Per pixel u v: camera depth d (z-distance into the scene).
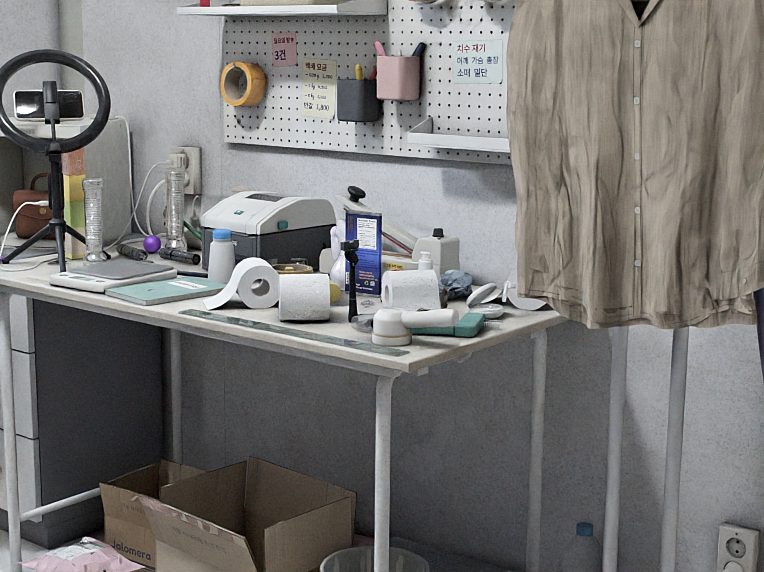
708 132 1.802
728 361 2.273
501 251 2.553
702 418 2.322
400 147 2.655
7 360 2.728
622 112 1.899
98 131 2.749
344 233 2.511
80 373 3.048
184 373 3.233
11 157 3.194
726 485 2.310
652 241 1.899
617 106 1.901
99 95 2.784
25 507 3.024
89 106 3.322
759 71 1.731
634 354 2.393
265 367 3.040
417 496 2.791
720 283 1.832
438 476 2.744
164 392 3.295
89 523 3.137
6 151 3.166
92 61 3.288
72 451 3.060
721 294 1.823
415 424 2.764
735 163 1.774
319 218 2.700
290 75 2.824
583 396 2.479
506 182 2.521
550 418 2.536
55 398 2.998
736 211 1.783
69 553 2.736
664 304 1.874
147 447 3.254
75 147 2.720
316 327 2.184
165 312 2.301
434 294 2.251
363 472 2.884
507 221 2.533
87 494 2.960
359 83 2.612
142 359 3.201
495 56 2.471
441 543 2.766
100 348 3.088
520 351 2.559
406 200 2.690
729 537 2.288
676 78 1.822
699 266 1.847
